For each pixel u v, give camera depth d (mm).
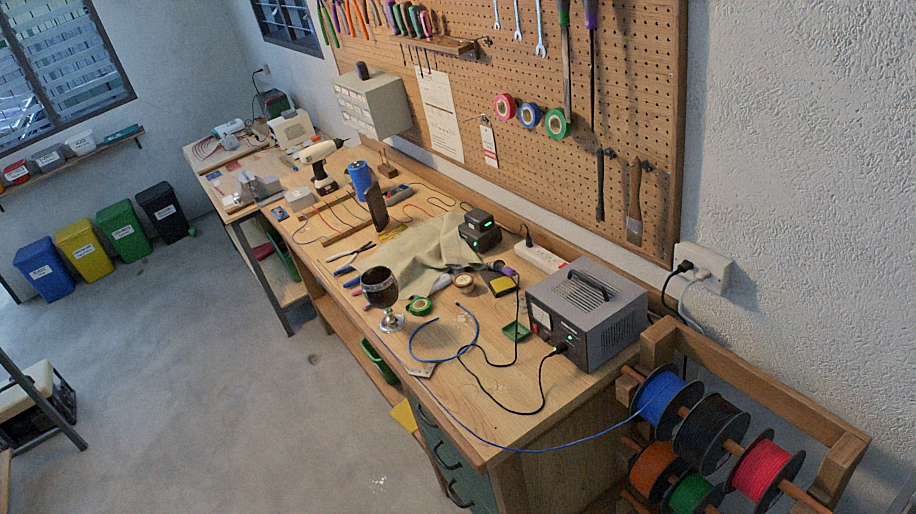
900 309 786
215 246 3990
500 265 1447
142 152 4043
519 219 1655
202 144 3347
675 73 928
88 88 3739
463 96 1587
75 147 3637
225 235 4097
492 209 1774
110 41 3609
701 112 952
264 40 3335
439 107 1744
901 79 641
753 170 916
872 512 998
